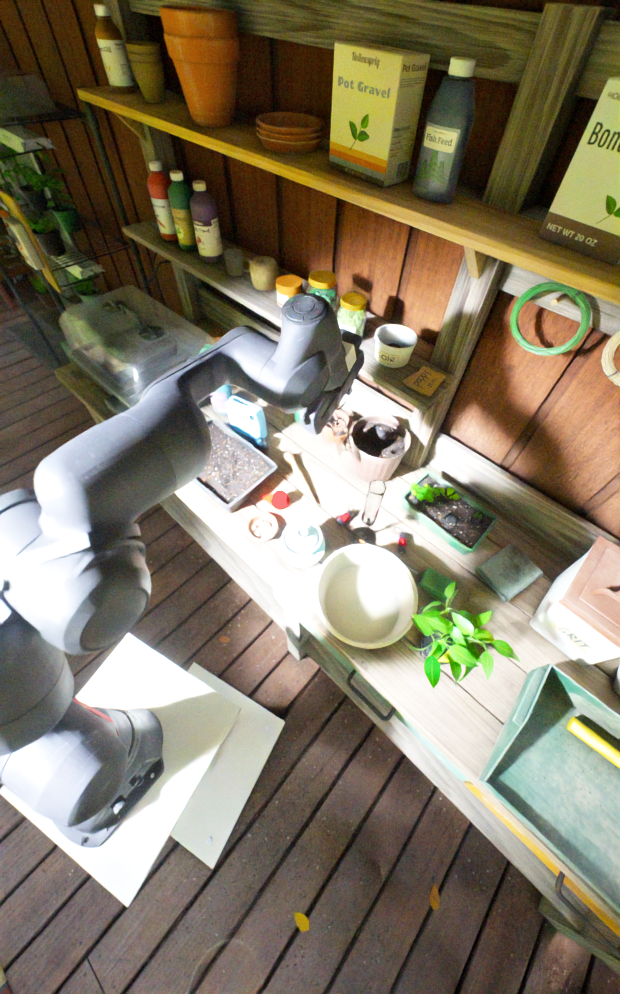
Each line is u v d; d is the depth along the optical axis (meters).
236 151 0.783
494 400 0.976
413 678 0.844
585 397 0.822
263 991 1.097
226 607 1.747
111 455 0.383
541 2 0.550
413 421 1.086
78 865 1.226
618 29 0.481
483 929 1.195
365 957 1.145
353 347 0.682
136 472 0.394
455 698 0.825
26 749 0.496
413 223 0.624
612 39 0.488
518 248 0.548
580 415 0.852
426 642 0.825
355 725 1.500
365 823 1.328
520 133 0.577
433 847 1.301
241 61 0.910
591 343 0.765
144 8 0.934
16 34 1.460
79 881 1.205
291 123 0.811
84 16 1.170
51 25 1.310
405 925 1.189
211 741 0.822
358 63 0.595
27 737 0.434
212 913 1.180
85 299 2.091
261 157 0.750
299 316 0.553
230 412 1.193
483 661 0.674
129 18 0.973
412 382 0.866
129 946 1.132
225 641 1.657
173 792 0.768
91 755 0.505
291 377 0.567
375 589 0.957
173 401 0.456
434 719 0.799
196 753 0.808
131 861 0.706
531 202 0.654
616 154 0.471
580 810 0.720
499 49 0.562
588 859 0.679
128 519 0.412
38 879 1.203
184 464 0.436
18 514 0.406
